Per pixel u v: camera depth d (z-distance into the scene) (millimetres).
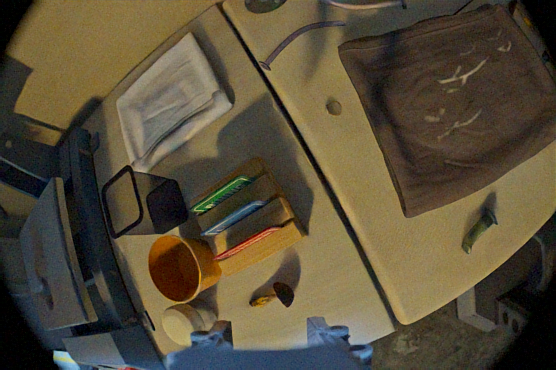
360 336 268
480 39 240
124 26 390
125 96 449
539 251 588
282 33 375
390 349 946
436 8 299
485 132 231
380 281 283
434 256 259
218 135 379
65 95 436
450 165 244
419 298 255
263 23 391
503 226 231
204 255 309
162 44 468
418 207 244
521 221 221
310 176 325
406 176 252
